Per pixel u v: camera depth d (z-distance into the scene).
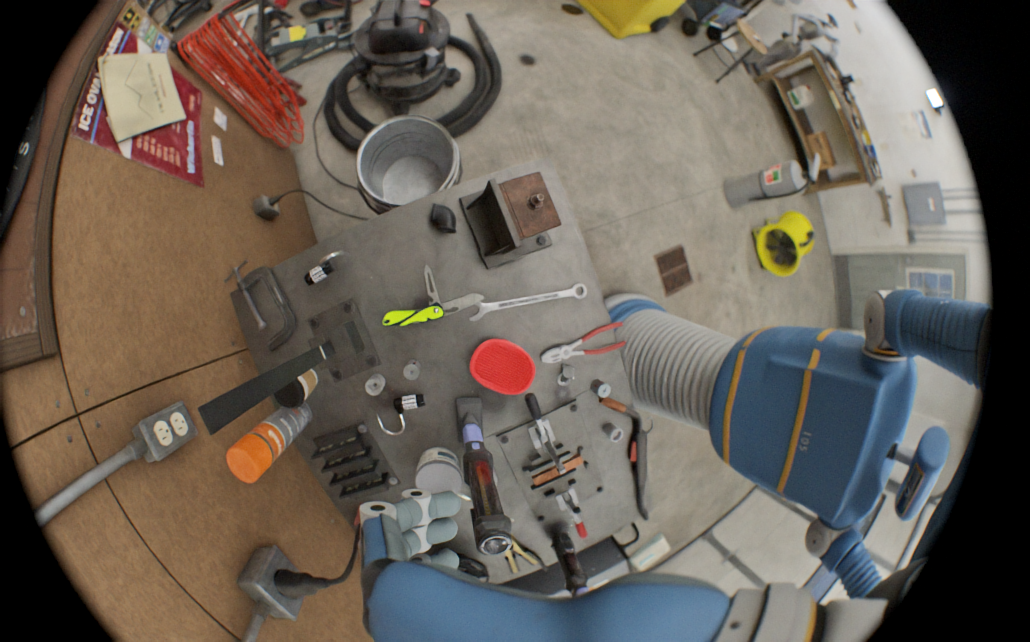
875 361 0.269
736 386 0.656
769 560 1.197
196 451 0.313
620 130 1.504
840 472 0.297
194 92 0.429
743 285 1.726
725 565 1.453
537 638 0.066
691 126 1.581
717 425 0.706
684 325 1.047
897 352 0.201
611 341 0.655
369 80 1.158
